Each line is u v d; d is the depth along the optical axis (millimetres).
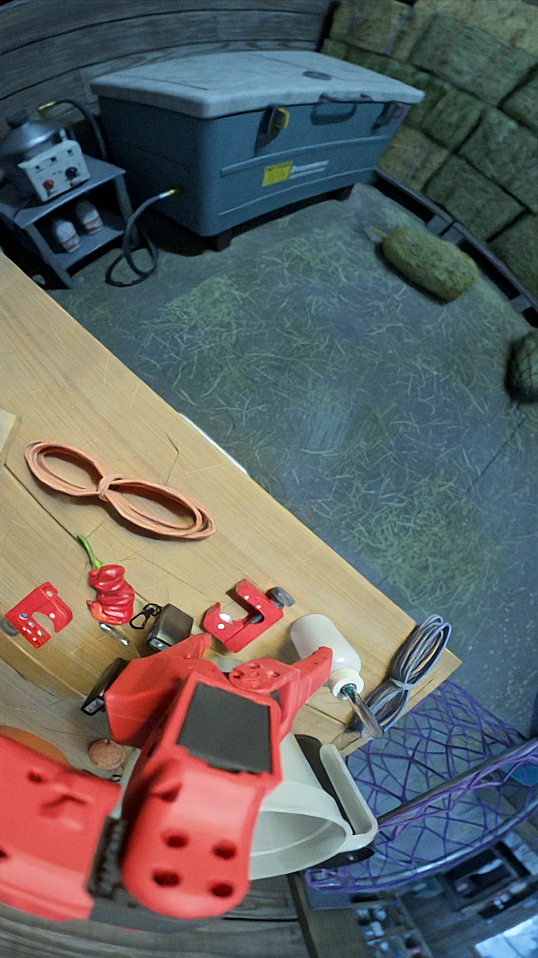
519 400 1219
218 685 85
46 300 216
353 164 813
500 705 1396
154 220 996
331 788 184
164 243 1013
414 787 1334
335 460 1160
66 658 230
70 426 228
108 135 476
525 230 875
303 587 264
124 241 737
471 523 1274
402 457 1206
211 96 282
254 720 74
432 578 1249
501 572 1321
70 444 229
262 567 258
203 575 250
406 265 1086
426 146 754
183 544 247
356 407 1169
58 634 229
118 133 459
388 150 876
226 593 254
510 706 1417
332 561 268
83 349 227
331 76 325
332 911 178
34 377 220
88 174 515
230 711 74
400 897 1575
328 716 277
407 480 1212
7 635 221
